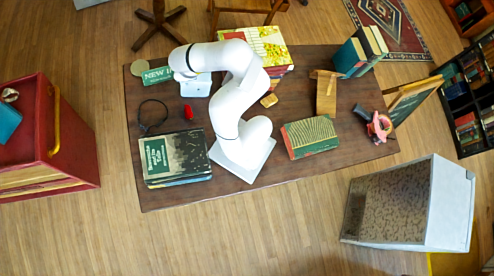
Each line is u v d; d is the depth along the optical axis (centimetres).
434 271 201.7
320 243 186.5
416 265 199.3
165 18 192.0
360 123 128.1
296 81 125.7
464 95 244.1
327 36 236.7
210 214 175.8
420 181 128.8
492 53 175.9
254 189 108.9
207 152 98.5
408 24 277.0
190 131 93.3
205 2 217.6
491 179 253.6
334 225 192.2
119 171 169.1
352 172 206.4
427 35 283.5
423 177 127.3
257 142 83.3
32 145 80.1
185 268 163.0
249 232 178.2
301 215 188.8
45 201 150.7
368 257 191.6
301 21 234.5
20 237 138.3
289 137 111.8
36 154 76.6
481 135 214.8
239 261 171.7
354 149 123.6
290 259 179.1
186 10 211.4
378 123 123.4
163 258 161.5
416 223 121.0
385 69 244.1
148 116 106.6
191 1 214.9
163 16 186.1
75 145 119.0
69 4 189.7
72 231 151.0
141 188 99.1
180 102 111.0
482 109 208.4
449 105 244.9
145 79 106.1
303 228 186.7
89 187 150.0
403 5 286.9
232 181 107.6
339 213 195.4
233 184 107.4
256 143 83.1
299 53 130.5
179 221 170.2
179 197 101.6
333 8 250.0
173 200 100.8
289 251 180.4
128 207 164.8
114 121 176.3
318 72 121.8
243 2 169.1
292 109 121.4
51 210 150.4
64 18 185.5
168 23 204.6
